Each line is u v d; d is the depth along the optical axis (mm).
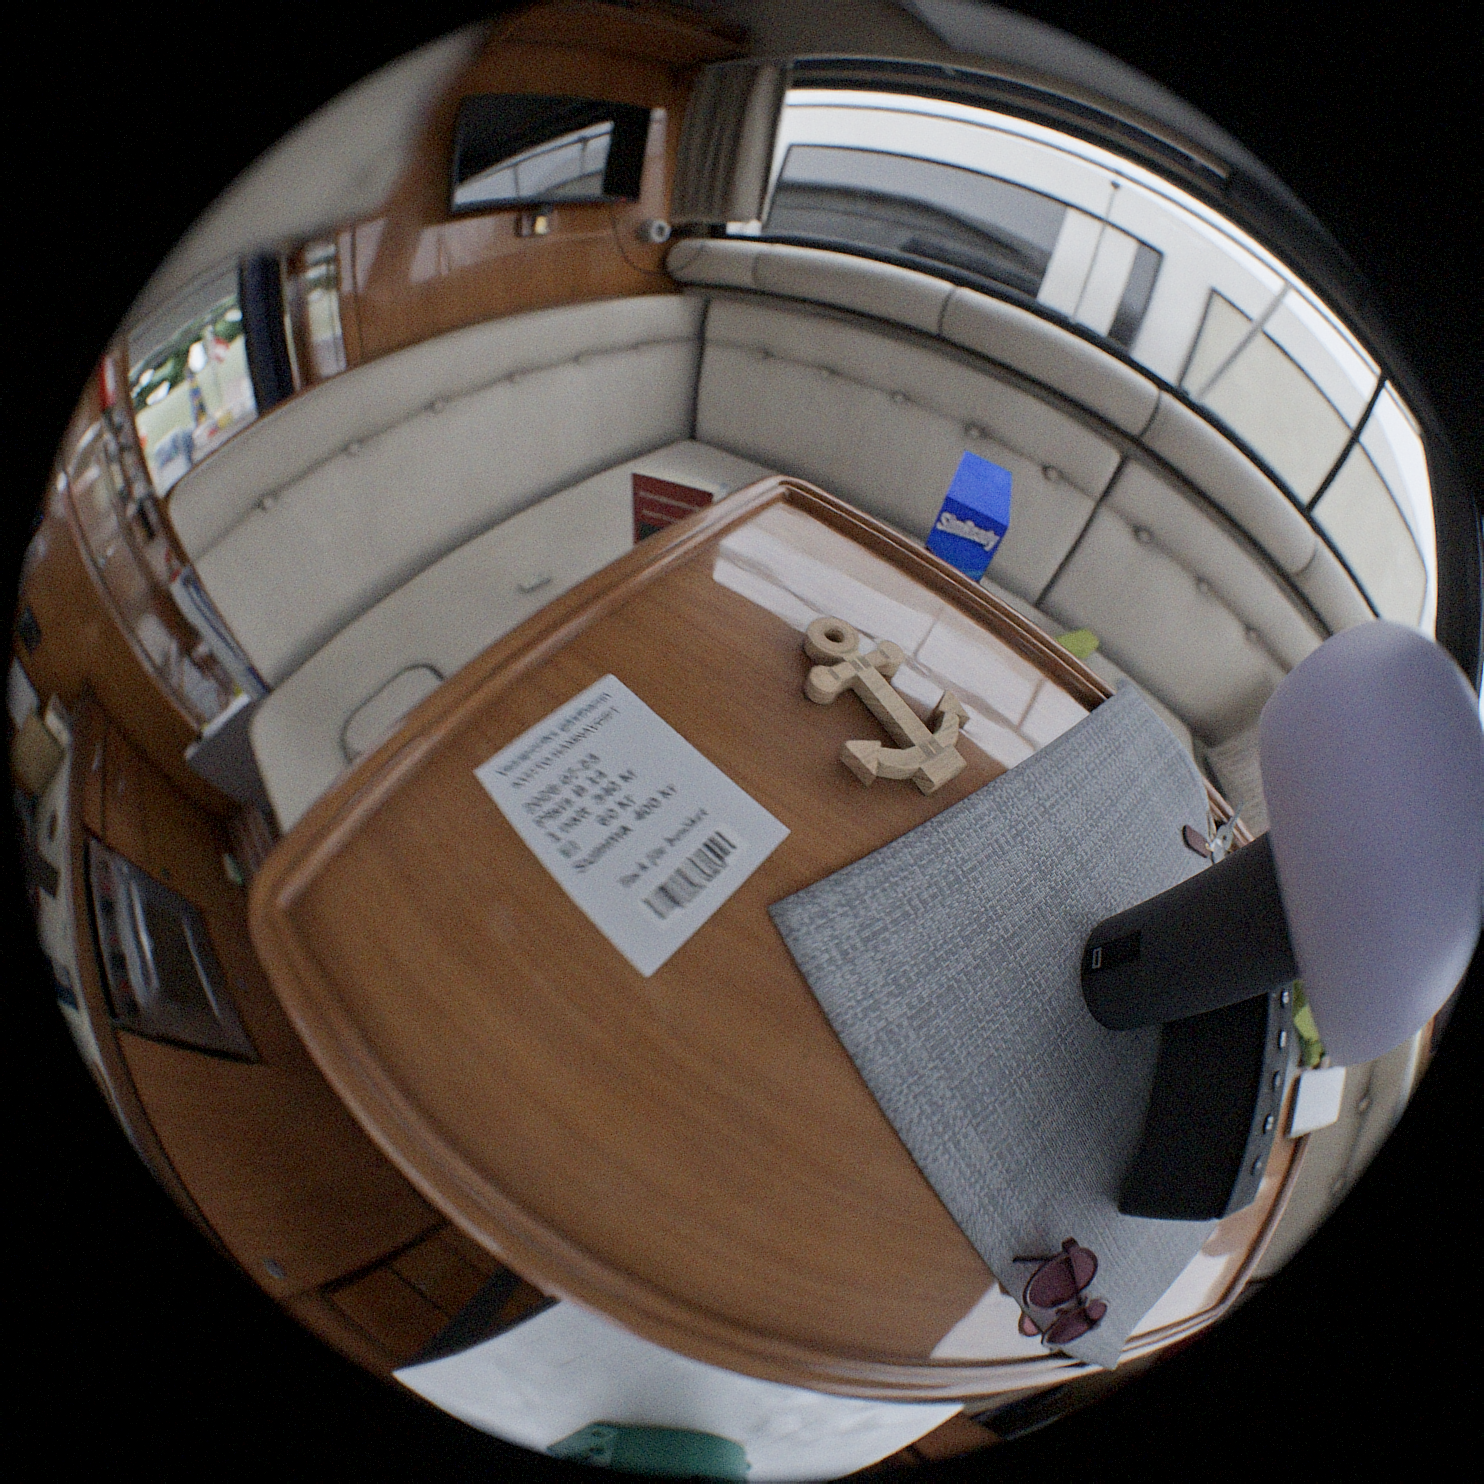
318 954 154
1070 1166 137
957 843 253
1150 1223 91
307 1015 124
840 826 252
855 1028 188
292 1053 503
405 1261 227
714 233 721
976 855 250
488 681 259
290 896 161
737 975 200
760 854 236
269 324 575
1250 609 554
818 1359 64
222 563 331
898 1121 161
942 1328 76
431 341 460
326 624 574
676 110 369
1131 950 175
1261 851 116
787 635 332
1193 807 288
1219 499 498
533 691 273
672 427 1079
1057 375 563
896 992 200
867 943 214
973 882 240
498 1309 190
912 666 334
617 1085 161
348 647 569
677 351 909
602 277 691
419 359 452
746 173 456
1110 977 184
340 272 256
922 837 252
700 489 561
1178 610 686
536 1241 96
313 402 343
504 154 255
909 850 247
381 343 431
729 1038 182
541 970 185
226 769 695
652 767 256
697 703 286
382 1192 370
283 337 768
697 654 309
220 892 631
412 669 587
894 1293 99
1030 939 222
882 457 898
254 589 407
